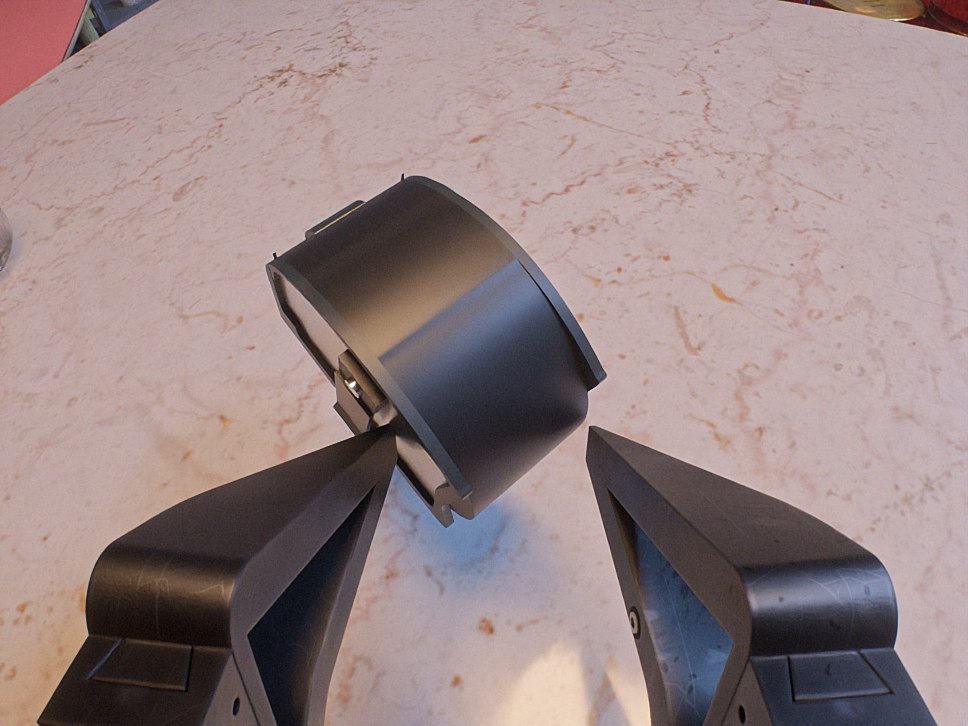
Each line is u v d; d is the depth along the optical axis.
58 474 0.263
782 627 0.067
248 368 0.290
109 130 0.460
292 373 0.285
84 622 0.219
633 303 0.291
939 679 0.179
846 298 0.280
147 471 0.260
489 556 0.223
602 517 0.132
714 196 0.333
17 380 0.302
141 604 0.068
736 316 0.280
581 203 0.339
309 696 0.095
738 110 0.384
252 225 0.358
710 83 0.407
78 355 0.308
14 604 0.225
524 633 0.205
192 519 0.082
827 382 0.253
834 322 0.272
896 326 0.267
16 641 0.216
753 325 0.276
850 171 0.337
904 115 0.368
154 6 0.637
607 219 0.329
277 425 0.268
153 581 0.069
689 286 0.294
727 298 0.287
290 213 0.361
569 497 0.234
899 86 0.390
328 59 0.485
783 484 0.228
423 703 0.194
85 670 0.064
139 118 0.465
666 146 0.365
